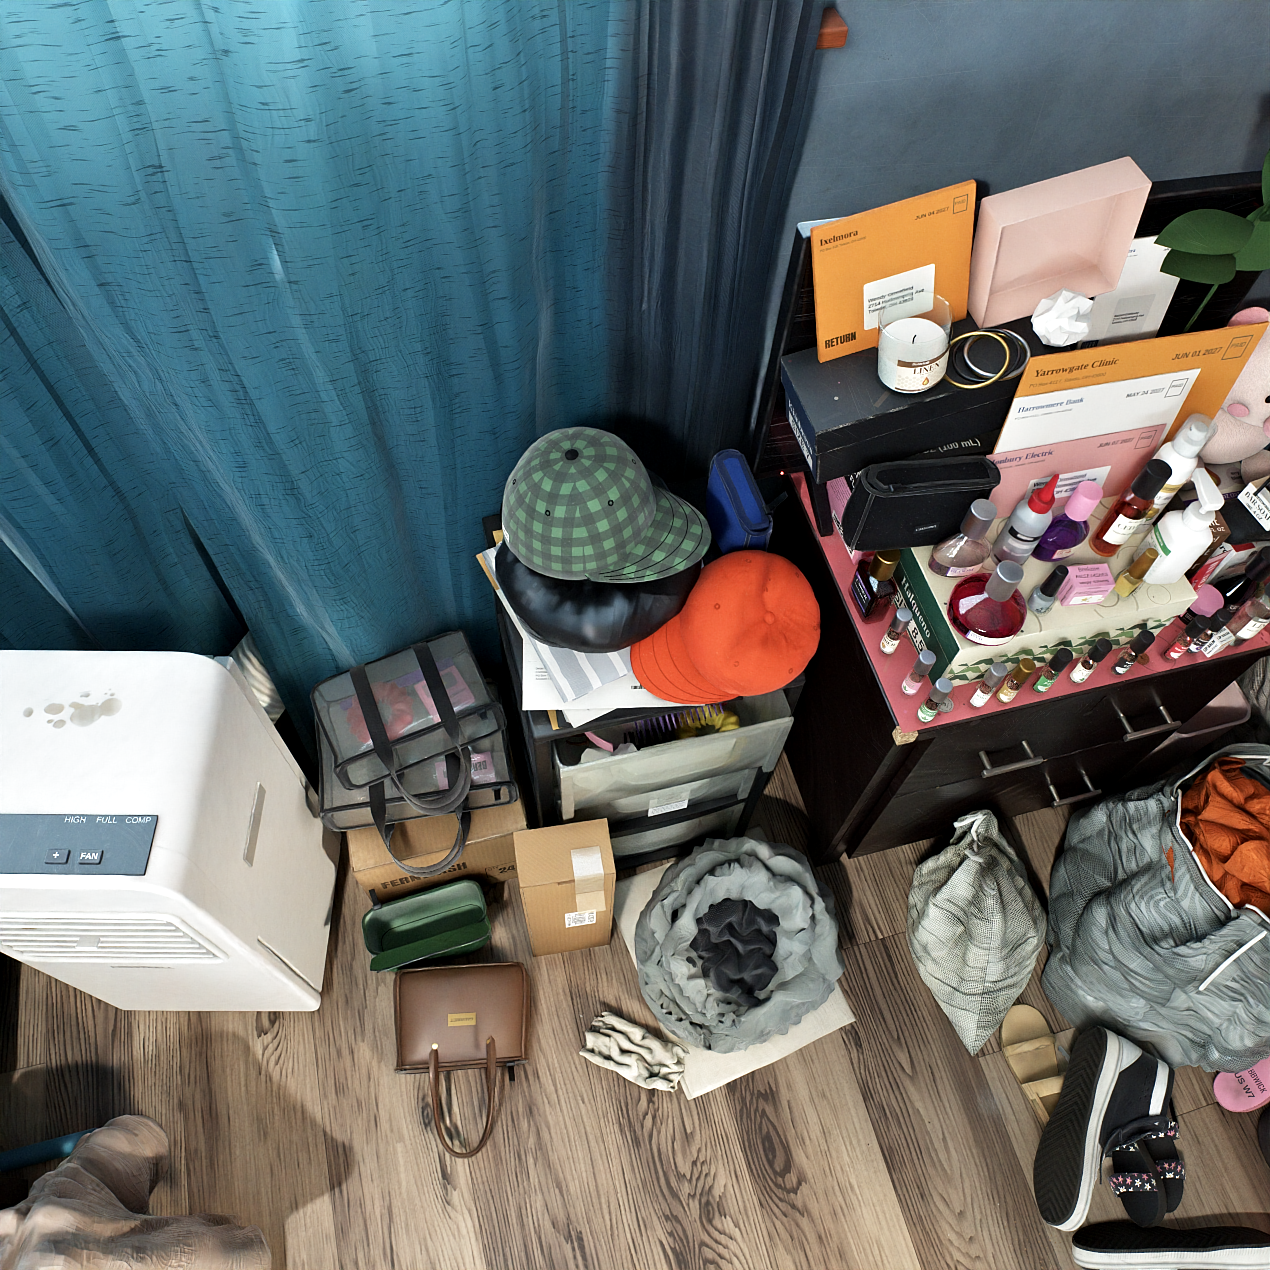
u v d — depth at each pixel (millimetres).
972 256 1035
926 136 1177
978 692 1162
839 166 1183
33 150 784
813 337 1091
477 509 1320
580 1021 1575
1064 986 1556
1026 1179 1489
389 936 1625
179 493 1187
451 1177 1452
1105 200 1015
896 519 1107
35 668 1069
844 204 1233
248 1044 1530
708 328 1237
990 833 1533
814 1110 1525
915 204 961
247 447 1068
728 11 887
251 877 1206
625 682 1194
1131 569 1124
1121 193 1005
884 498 1082
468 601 1499
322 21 747
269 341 971
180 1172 1434
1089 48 1128
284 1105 1489
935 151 1199
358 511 1209
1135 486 1096
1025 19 1076
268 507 1144
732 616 1113
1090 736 1410
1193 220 994
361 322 983
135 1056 1511
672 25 896
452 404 1132
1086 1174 1362
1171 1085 1454
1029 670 1123
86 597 1291
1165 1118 1441
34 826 978
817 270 992
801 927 1439
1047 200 961
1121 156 1280
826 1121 1518
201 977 1298
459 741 1345
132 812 993
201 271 898
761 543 1241
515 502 1106
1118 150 1270
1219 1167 1507
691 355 1247
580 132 971
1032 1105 1533
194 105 790
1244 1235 1386
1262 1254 1351
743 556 1150
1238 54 1186
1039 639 1143
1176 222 997
